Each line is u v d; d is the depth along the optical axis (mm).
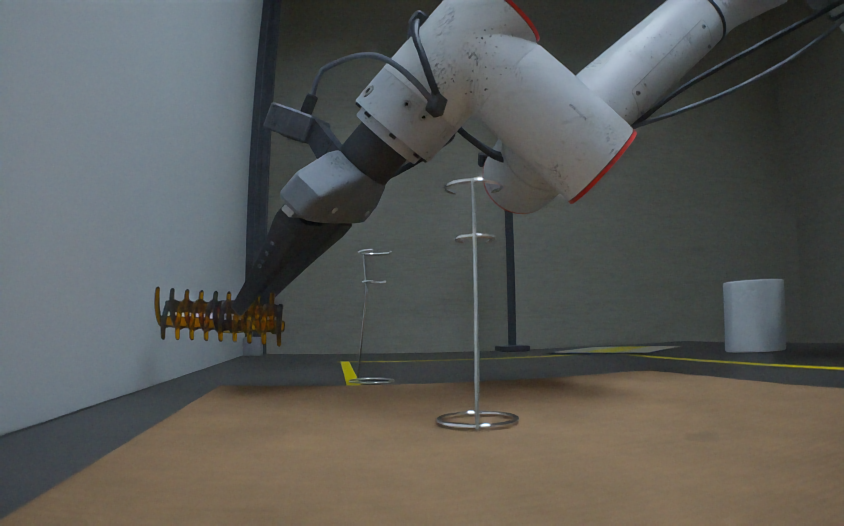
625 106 507
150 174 487
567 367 707
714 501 143
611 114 396
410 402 395
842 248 1542
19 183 251
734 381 413
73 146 318
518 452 231
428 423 309
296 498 168
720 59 1807
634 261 1663
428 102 402
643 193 1693
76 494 148
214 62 732
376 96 411
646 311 1651
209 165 746
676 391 387
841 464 154
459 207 1602
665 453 208
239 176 1006
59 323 303
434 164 1606
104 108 365
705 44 531
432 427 296
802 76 1676
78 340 331
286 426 296
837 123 1530
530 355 994
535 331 1595
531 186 467
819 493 132
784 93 1786
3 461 183
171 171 558
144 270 477
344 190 410
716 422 259
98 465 186
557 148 396
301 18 1599
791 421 236
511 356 982
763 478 157
